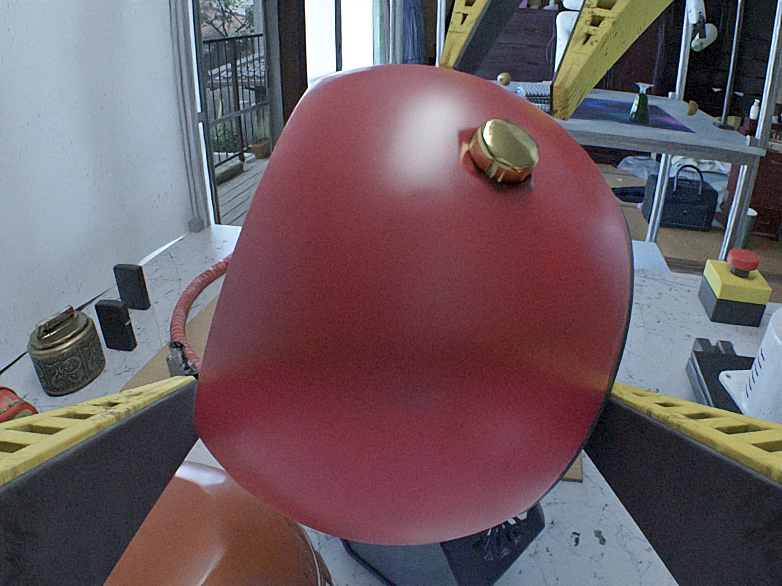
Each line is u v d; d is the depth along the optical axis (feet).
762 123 4.257
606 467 0.276
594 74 0.452
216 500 0.693
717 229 10.698
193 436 0.315
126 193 2.264
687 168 13.007
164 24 2.255
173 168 2.540
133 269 1.942
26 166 1.689
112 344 1.774
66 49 1.723
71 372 1.537
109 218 2.144
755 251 9.700
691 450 0.193
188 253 2.507
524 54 14.680
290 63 8.878
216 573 0.591
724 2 12.012
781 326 1.175
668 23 12.791
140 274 1.964
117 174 2.177
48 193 1.811
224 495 0.713
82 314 1.626
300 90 9.079
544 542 1.127
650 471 0.226
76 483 0.178
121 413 0.229
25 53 1.565
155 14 2.181
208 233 2.727
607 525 1.156
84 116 1.894
